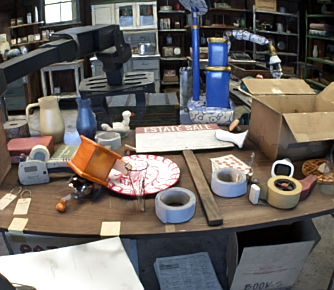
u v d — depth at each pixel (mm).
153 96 2981
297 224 1227
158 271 1318
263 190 744
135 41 4482
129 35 4512
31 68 317
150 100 2822
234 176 855
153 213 742
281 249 1006
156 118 2691
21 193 842
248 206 735
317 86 3828
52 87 4735
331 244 1330
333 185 767
